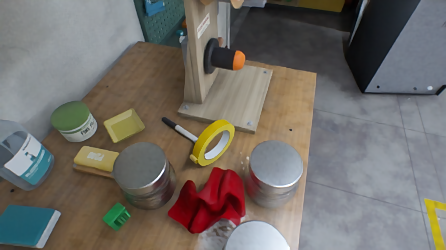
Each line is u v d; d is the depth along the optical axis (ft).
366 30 6.311
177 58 2.729
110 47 2.662
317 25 8.860
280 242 1.139
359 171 5.029
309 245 4.137
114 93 2.374
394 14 5.216
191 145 1.967
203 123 2.113
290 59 7.543
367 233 4.246
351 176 4.958
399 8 5.065
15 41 1.729
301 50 7.849
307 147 1.938
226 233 1.527
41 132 2.087
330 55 7.658
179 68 2.612
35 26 1.838
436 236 4.199
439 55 5.361
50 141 2.009
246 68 2.502
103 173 1.761
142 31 3.150
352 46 7.043
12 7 1.665
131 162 1.433
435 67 5.609
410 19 4.777
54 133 2.063
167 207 1.641
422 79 5.896
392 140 5.521
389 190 4.751
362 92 6.405
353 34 7.068
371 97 6.426
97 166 1.735
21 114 1.887
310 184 4.861
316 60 7.497
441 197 4.647
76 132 1.903
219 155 1.875
